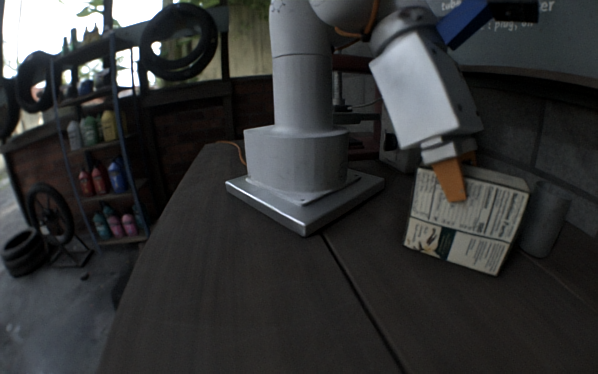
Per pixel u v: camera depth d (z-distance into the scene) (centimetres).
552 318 9.1
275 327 14.0
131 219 137.5
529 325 9.7
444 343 11.1
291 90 25.9
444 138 14.1
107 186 125.2
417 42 12.8
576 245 15.1
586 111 15.3
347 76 100.2
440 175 15.8
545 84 20.3
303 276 18.7
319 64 24.9
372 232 24.3
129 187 135.3
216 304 15.7
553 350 6.9
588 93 13.1
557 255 15.0
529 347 8.2
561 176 22.3
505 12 9.2
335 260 20.6
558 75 15.3
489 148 38.6
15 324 54.0
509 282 14.3
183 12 111.4
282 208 26.4
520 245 18.0
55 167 130.0
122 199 161.9
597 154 14.7
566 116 19.5
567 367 5.1
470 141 17.3
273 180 29.7
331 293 16.8
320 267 19.7
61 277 105.3
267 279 18.5
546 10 15.0
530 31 20.0
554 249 16.0
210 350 12.0
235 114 163.1
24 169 116.1
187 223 26.8
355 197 28.8
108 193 126.2
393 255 20.4
